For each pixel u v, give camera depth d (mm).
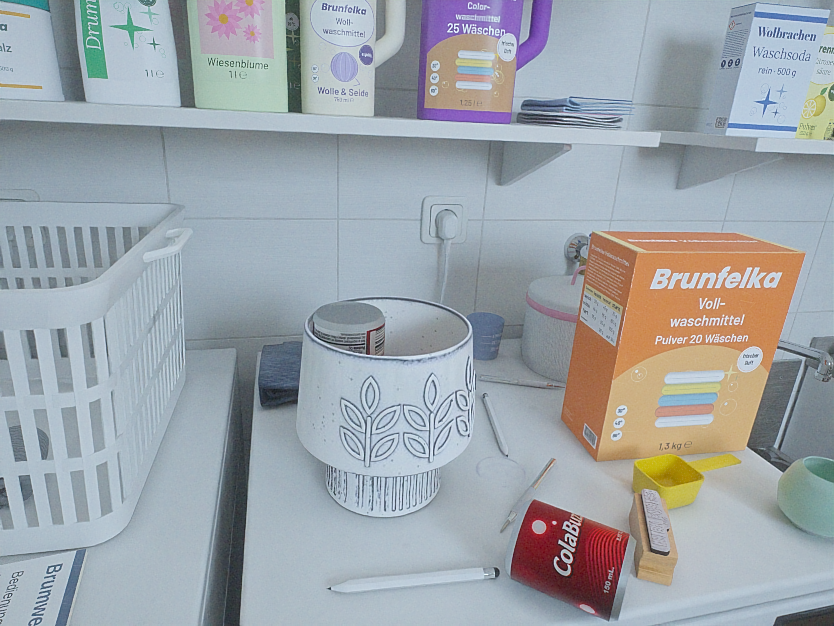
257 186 829
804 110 845
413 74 826
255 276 876
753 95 771
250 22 586
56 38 706
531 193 939
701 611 456
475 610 431
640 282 553
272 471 581
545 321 803
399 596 439
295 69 720
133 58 587
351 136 836
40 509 443
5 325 380
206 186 812
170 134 776
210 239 839
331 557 474
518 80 866
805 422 1249
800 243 1119
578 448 651
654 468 587
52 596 416
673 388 609
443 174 891
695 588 462
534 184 935
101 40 571
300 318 919
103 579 440
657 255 546
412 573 462
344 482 524
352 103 652
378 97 825
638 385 599
